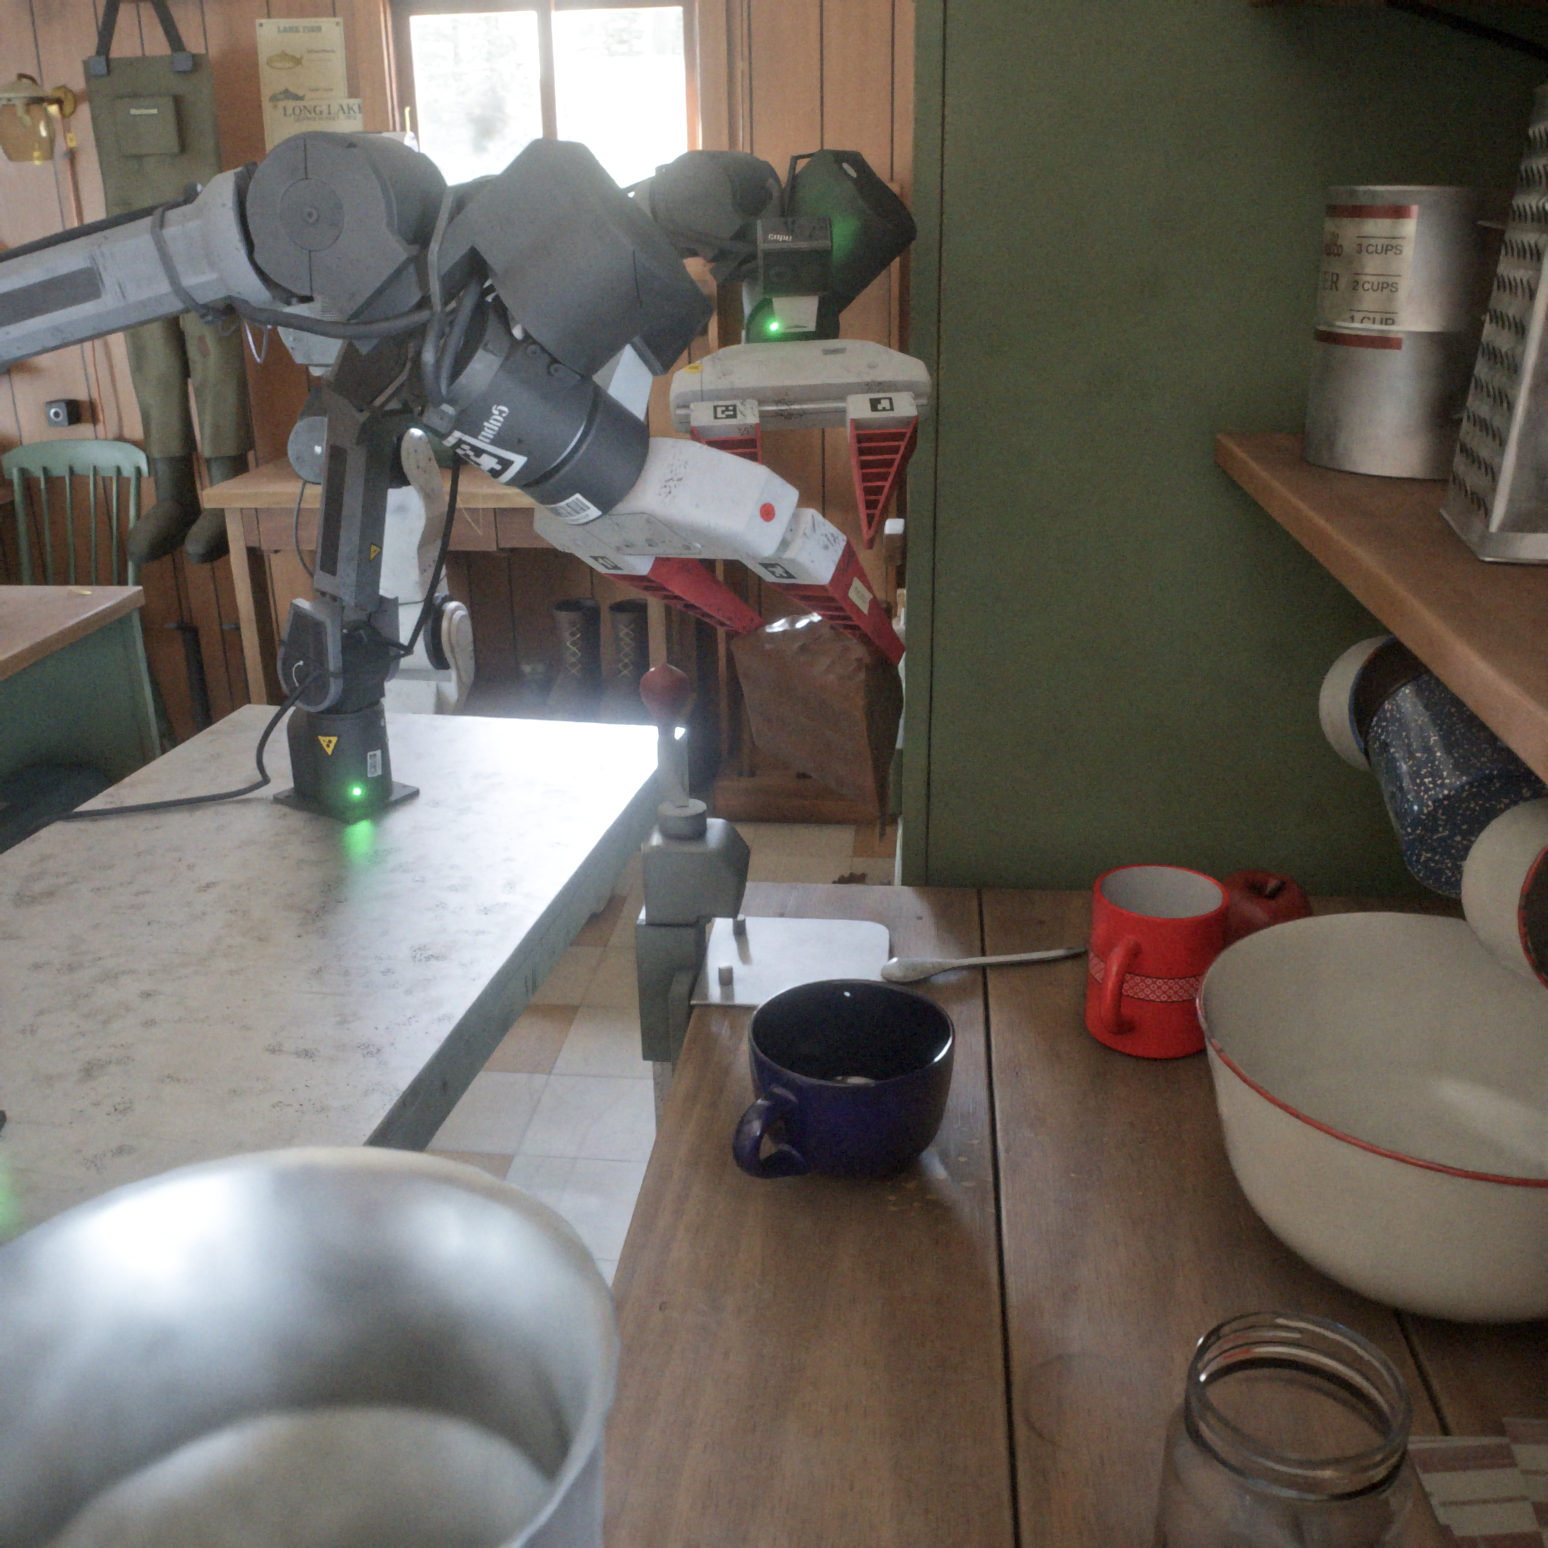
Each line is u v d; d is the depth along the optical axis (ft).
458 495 10.001
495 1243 0.919
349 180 1.770
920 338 3.328
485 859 3.823
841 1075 2.801
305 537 10.319
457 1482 0.972
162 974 3.270
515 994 3.394
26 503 12.165
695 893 3.227
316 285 1.822
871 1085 2.445
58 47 10.864
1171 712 3.572
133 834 4.005
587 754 4.532
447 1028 3.044
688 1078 2.927
